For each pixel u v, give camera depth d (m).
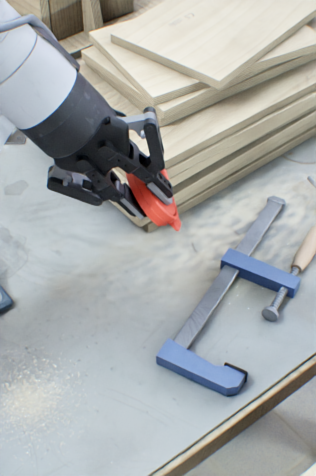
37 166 1.066
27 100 0.601
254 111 0.979
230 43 0.988
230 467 1.588
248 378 0.813
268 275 0.893
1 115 0.633
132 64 0.978
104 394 0.799
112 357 0.834
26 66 0.589
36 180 1.044
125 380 0.812
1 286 0.893
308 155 1.081
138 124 0.665
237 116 0.971
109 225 0.981
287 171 1.056
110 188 0.712
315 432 1.646
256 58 0.979
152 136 0.666
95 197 0.720
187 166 0.939
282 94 1.007
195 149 0.935
